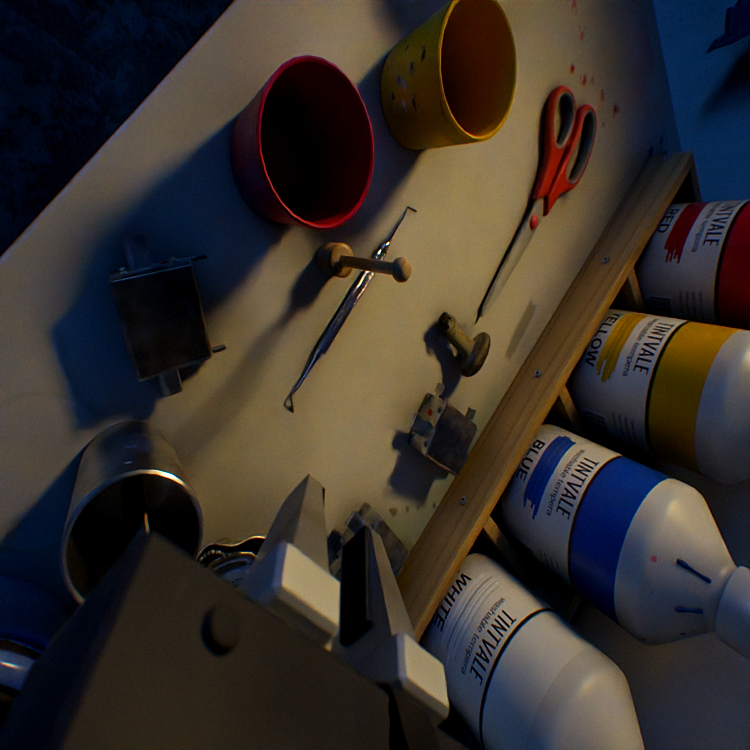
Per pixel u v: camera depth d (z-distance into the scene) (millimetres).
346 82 254
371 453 407
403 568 448
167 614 68
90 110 965
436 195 397
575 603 470
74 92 946
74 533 243
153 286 264
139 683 60
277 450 356
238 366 328
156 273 264
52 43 915
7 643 223
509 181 440
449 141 324
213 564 306
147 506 308
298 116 315
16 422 265
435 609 415
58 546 288
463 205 415
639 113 531
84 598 224
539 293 492
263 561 100
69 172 964
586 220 513
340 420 383
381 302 385
